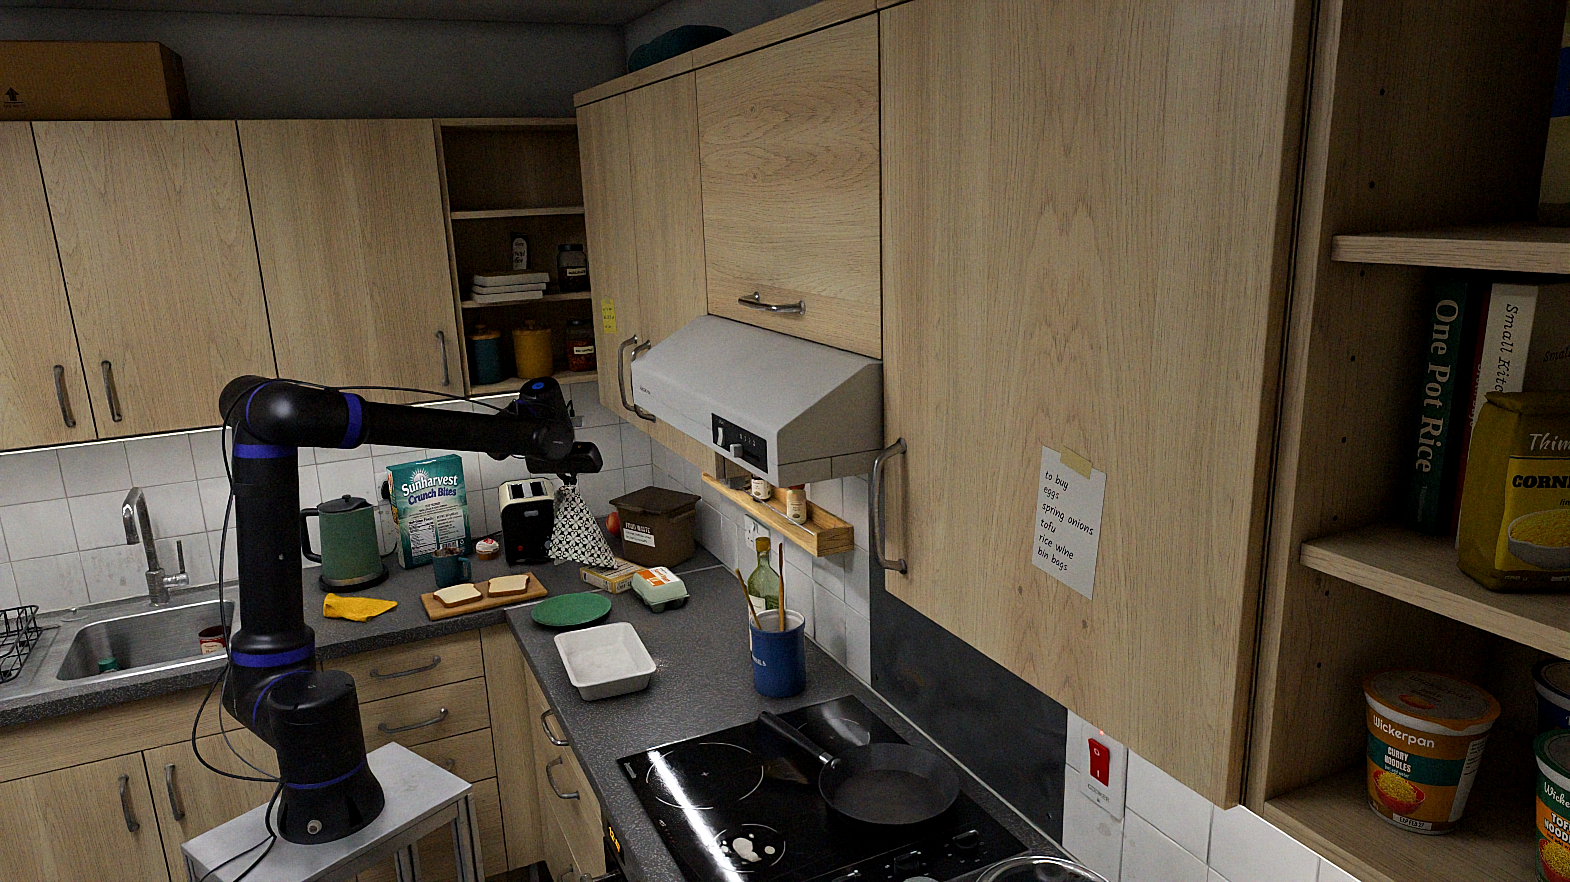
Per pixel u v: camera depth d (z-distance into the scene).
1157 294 0.843
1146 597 0.904
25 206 2.233
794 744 1.828
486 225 2.955
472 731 2.682
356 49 2.733
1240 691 0.830
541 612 2.551
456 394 2.718
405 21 2.769
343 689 1.962
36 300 2.278
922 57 1.098
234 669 2.048
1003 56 0.977
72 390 2.344
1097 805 1.511
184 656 2.712
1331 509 0.796
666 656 2.311
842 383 1.253
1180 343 0.828
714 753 1.899
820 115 1.322
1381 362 0.784
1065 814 1.585
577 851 2.343
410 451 3.015
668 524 2.799
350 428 1.960
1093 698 0.989
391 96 2.794
